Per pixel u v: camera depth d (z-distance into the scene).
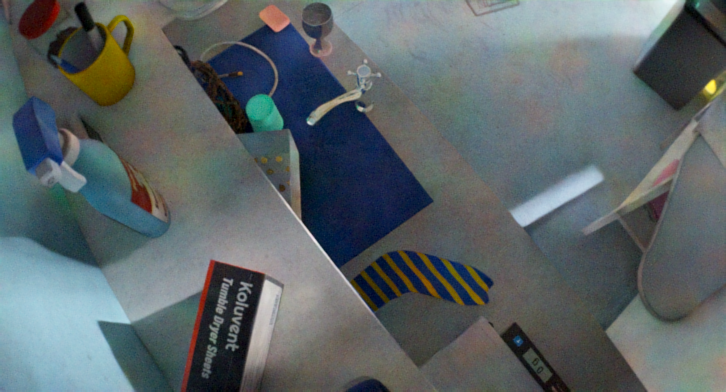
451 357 0.929
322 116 1.005
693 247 0.992
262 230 0.529
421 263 1.034
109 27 0.520
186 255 0.522
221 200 0.539
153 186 0.517
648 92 2.113
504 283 1.023
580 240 1.911
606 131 2.050
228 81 1.169
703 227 1.005
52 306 0.353
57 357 0.308
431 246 1.049
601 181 1.982
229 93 1.009
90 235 0.529
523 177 1.991
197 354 0.396
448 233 1.056
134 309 0.504
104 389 0.345
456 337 0.944
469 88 2.110
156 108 0.575
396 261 1.037
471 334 0.941
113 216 0.422
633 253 1.888
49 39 0.620
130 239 0.527
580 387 0.950
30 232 0.392
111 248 0.524
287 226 0.530
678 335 1.126
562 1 2.265
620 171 1.994
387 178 1.092
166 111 0.573
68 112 0.579
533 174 1.994
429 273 1.028
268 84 1.164
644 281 0.974
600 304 1.832
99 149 0.400
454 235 1.054
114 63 0.524
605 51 2.177
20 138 0.290
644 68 2.037
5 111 0.475
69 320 0.368
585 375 0.957
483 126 2.058
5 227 0.345
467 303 1.010
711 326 0.988
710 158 1.058
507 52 2.166
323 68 1.173
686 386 0.870
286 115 1.139
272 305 0.468
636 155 2.016
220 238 0.527
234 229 0.530
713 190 1.032
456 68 2.140
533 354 0.948
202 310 0.407
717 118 1.088
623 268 1.871
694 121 1.696
